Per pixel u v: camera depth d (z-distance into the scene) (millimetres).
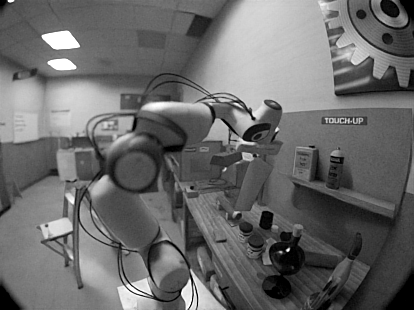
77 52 2332
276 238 695
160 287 279
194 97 2874
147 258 334
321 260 443
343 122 556
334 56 532
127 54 2831
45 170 3339
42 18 1026
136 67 3593
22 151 2347
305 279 409
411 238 171
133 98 4212
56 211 1935
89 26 1656
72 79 3487
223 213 963
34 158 2843
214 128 2008
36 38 1371
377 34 291
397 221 275
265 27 983
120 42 2318
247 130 459
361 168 475
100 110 3934
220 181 1615
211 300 467
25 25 922
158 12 1655
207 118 358
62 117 3517
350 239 470
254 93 1202
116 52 2675
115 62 3161
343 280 258
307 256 481
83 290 811
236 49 1408
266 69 1044
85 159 3449
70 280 855
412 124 248
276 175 987
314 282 381
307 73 726
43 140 3299
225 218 903
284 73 888
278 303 335
